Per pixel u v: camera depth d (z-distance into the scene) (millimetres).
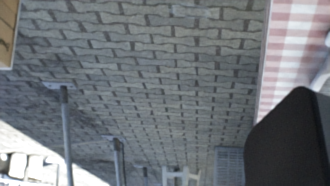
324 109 123
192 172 8668
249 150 136
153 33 3346
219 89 4346
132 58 3800
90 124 5890
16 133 6663
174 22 3167
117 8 3038
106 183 10864
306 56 1059
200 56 3669
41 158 8092
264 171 129
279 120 130
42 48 3730
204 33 3290
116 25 3266
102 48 3664
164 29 3274
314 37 967
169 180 9771
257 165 132
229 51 3543
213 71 3942
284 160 124
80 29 3370
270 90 1284
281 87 1256
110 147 7092
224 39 3363
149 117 5390
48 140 6935
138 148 7002
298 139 122
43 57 3908
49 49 3740
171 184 10279
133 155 7526
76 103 5089
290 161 122
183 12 3028
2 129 6494
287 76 1180
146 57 3762
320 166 114
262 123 135
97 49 3686
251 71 3894
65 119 4448
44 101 5098
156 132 6021
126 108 5118
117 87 4500
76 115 5527
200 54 3628
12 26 2112
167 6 2969
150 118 5424
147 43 3522
